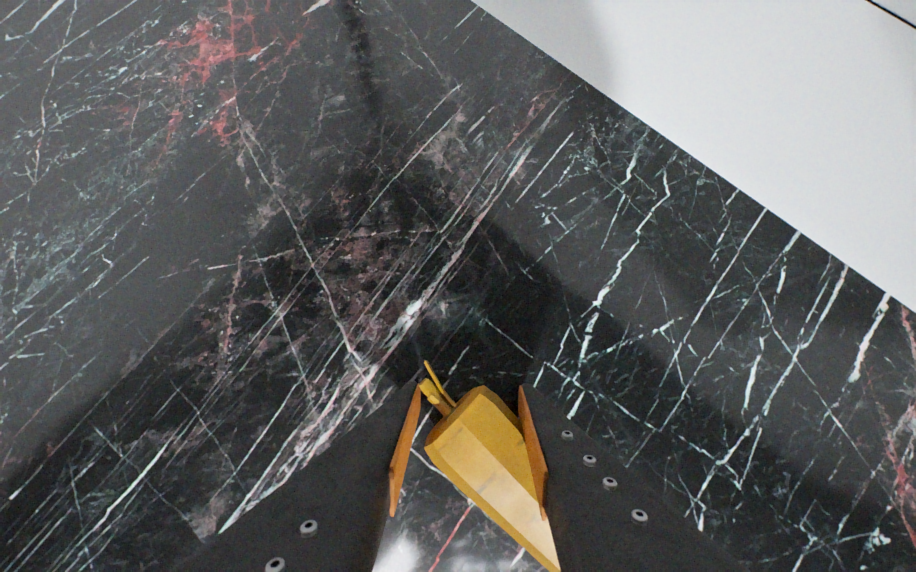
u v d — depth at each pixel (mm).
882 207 194
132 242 178
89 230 179
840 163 200
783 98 210
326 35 212
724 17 224
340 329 170
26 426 157
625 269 180
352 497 89
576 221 186
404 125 198
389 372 166
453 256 180
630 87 209
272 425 159
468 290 176
